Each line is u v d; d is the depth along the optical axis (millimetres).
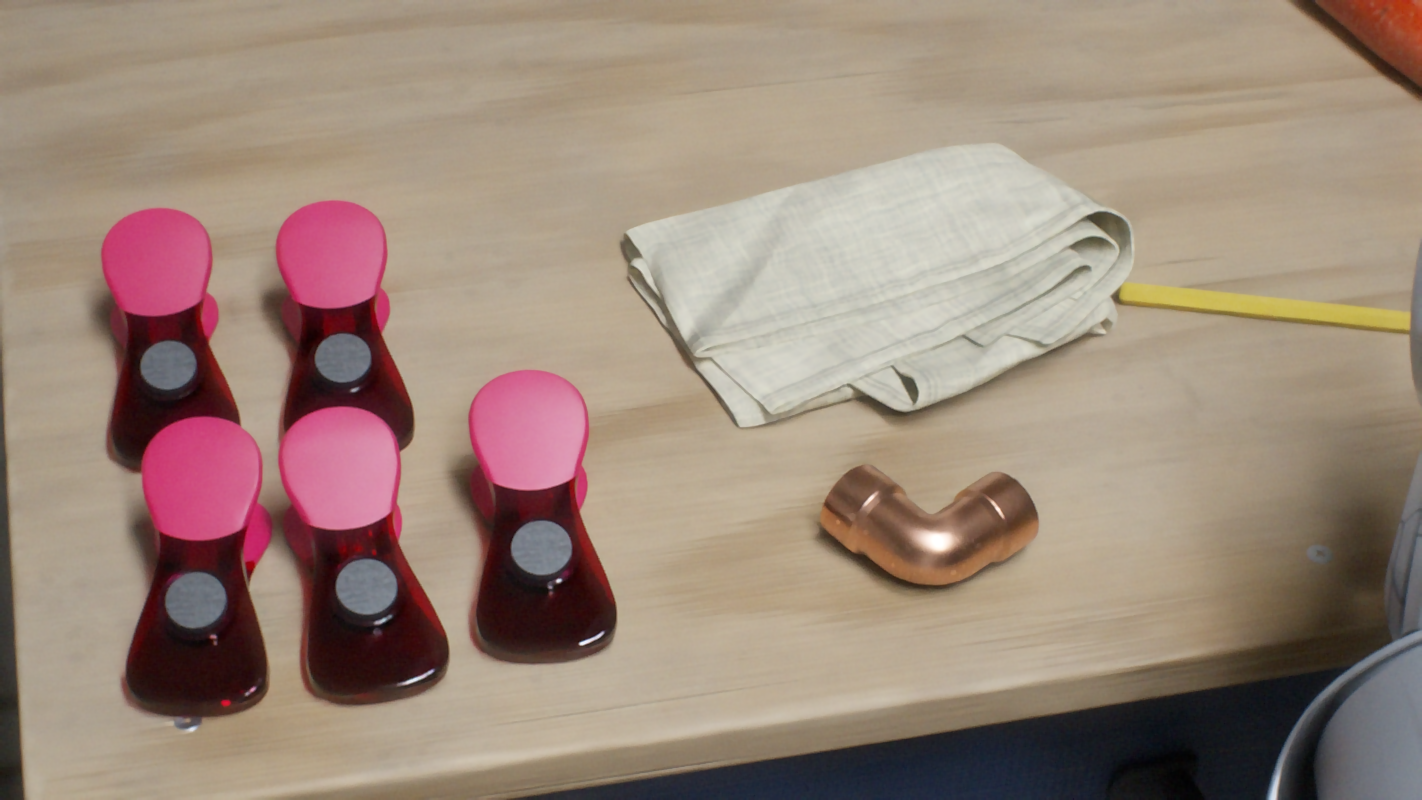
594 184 997
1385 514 877
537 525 826
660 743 800
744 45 1067
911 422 904
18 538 851
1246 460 895
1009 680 819
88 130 1015
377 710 802
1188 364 931
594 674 816
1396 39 1047
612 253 967
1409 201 1005
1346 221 994
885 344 917
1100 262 943
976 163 972
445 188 993
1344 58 1075
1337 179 1014
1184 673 833
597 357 924
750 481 881
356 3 1083
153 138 1012
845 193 965
